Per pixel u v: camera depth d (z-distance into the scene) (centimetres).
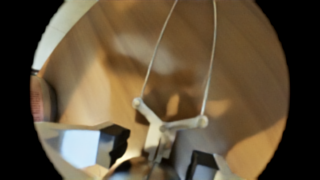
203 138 7.1
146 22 8.7
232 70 7.0
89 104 9.6
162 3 8.5
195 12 7.8
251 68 6.7
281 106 6.0
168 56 8.1
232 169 6.5
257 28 6.7
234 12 7.1
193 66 7.6
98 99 9.4
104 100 9.2
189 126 5.6
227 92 7.0
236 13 7.1
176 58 7.9
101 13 10.1
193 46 7.7
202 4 7.7
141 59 8.6
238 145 6.6
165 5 8.4
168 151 5.5
